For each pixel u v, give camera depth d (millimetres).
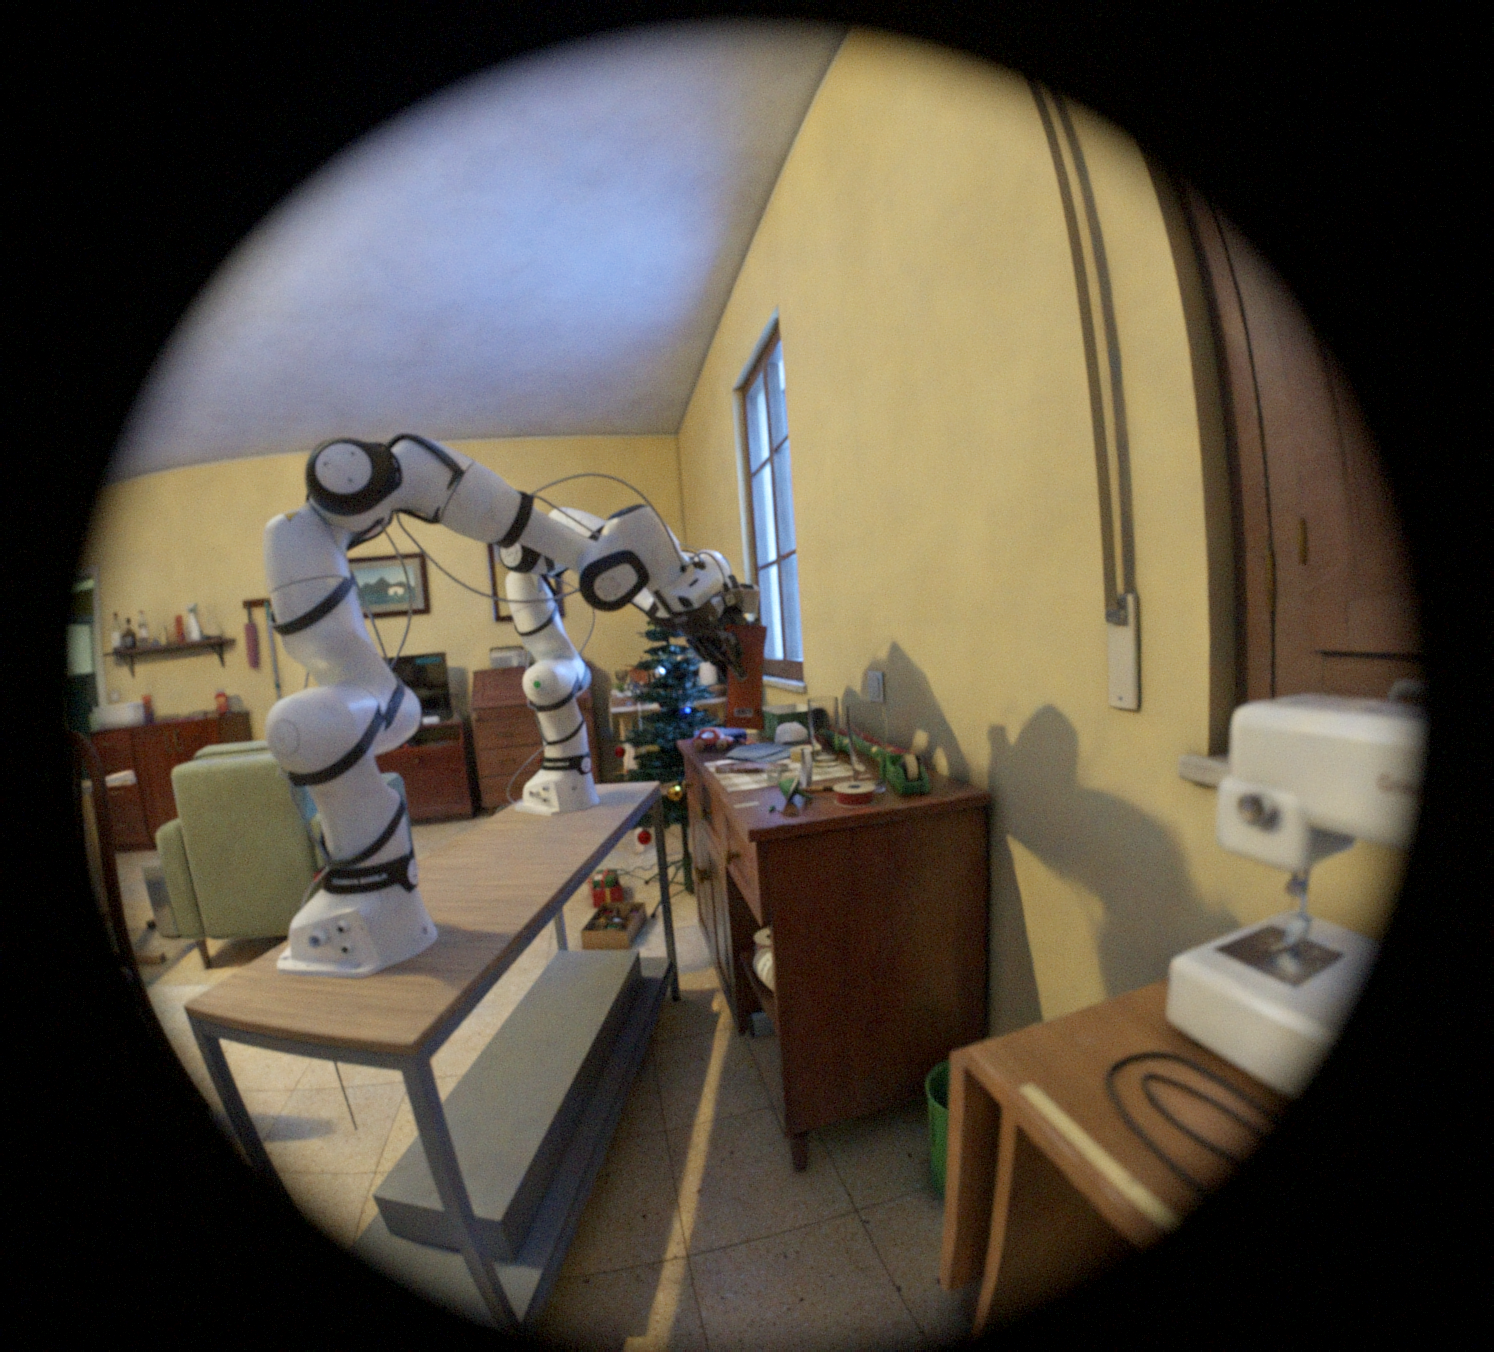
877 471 1467
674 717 2519
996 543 1056
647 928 2300
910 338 1242
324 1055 609
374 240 1907
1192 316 636
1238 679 684
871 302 1385
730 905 1384
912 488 1315
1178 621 713
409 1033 612
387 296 2288
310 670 784
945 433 1167
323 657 755
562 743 1486
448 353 2876
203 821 1914
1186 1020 419
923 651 1341
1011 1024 1122
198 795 1906
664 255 2282
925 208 1107
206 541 3752
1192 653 697
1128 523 771
